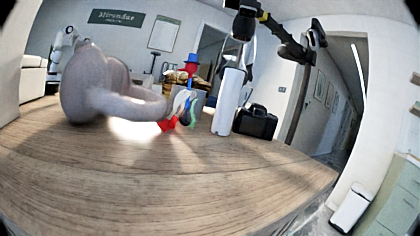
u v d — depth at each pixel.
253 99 2.530
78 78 0.142
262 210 0.118
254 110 0.368
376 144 0.735
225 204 0.120
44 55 1.008
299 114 0.741
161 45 1.979
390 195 0.286
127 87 0.261
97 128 0.193
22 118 0.095
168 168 0.156
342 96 3.195
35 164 0.061
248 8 0.253
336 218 0.779
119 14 1.482
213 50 4.229
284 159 0.271
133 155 0.159
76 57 0.135
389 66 0.516
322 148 3.303
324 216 0.948
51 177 0.066
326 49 2.066
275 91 2.090
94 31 1.405
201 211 0.106
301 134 2.351
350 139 6.478
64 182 0.072
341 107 3.369
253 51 2.589
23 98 0.125
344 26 0.949
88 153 0.126
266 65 2.277
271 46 2.166
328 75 2.340
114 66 0.227
